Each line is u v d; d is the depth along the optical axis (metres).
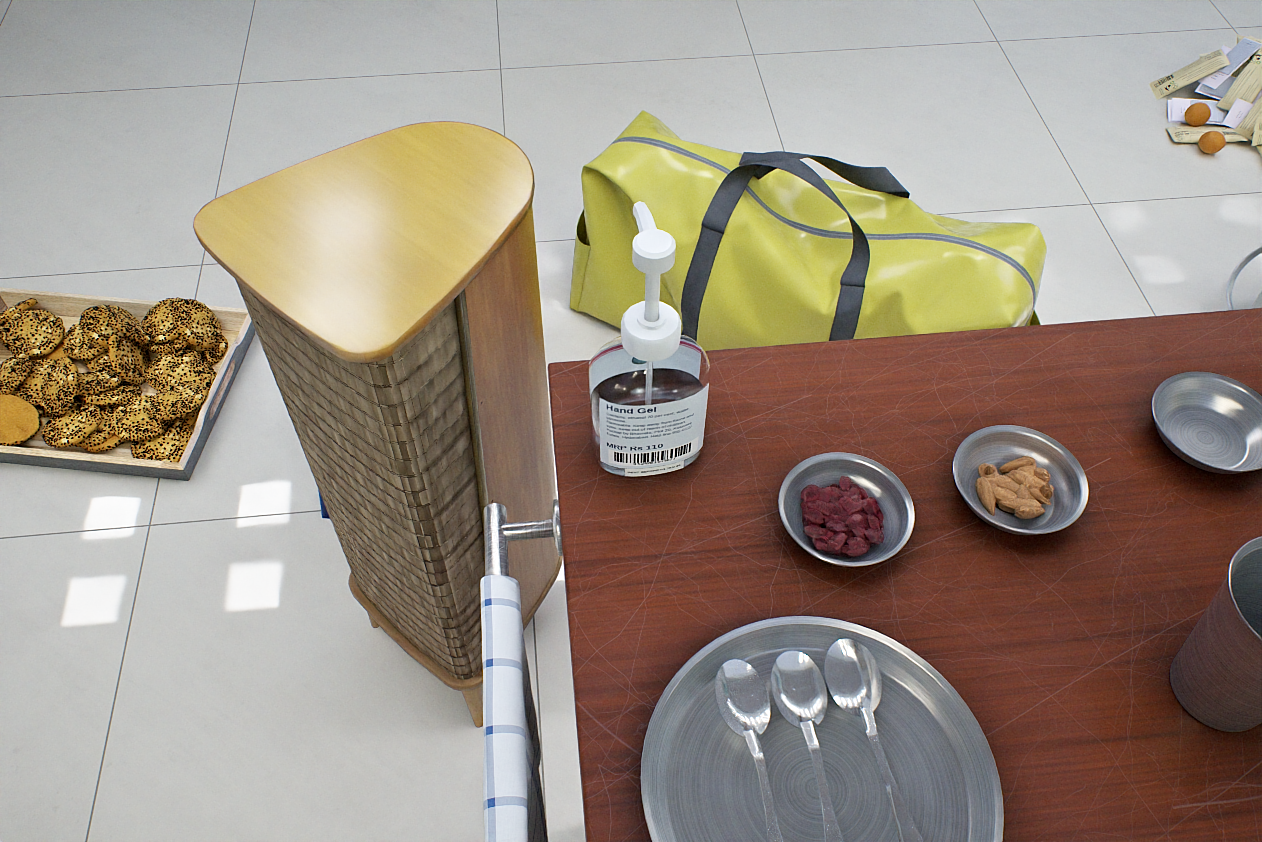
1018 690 0.573
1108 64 2.515
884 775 0.530
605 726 0.559
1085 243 2.126
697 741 0.553
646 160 1.751
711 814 0.530
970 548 0.628
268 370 1.898
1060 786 0.541
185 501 1.723
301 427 1.144
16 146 2.285
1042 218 2.172
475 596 1.259
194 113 2.364
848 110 2.393
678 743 0.552
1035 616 0.601
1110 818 0.531
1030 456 0.664
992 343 0.731
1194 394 0.695
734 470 0.662
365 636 1.577
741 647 0.579
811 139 2.326
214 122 2.344
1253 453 0.669
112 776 1.444
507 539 0.728
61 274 2.044
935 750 0.551
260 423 1.823
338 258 0.916
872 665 0.565
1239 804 0.536
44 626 1.582
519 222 0.962
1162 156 2.301
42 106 2.374
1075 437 0.681
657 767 0.539
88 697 1.514
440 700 1.516
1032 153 2.303
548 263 2.076
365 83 2.440
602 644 0.588
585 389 0.702
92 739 1.476
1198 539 0.634
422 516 1.069
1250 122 2.308
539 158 2.277
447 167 0.994
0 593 1.616
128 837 1.394
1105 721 0.563
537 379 1.151
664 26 2.598
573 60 2.505
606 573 0.616
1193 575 0.619
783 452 0.671
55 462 1.734
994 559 0.624
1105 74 2.489
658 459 0.641
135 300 1.930
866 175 1.669
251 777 1.445
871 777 0.542
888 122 2.367
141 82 2.434
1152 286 2.052
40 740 1.474
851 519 0.625
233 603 1.609
